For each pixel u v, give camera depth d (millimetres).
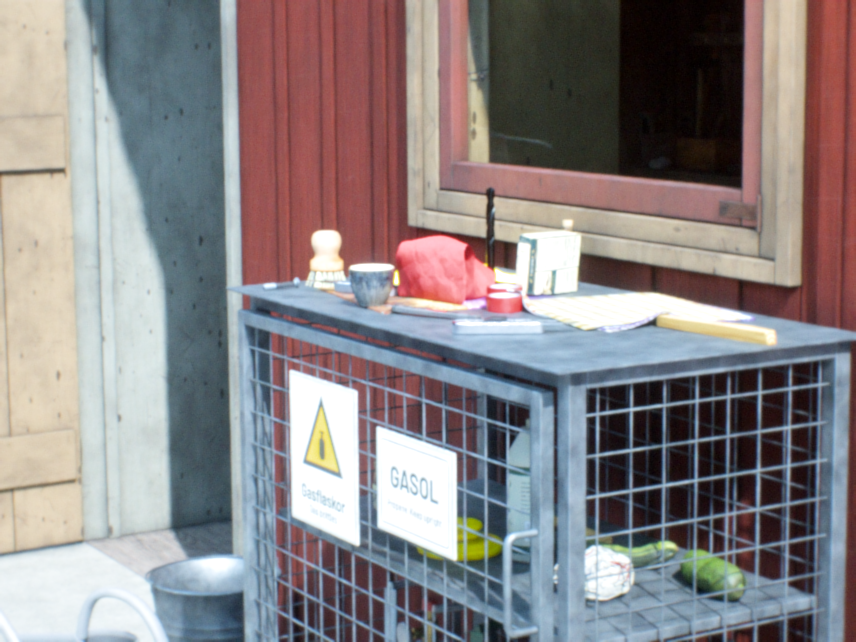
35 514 4933
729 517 2745
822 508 2508
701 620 2433
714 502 2784
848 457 2535
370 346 2615
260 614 3035
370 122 3564
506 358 2310
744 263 2653
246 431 2983
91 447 5026
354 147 3625
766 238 2630
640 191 2873
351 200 3652
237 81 4038
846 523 2548
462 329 2490
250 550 3012
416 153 3394
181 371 5132
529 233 3104
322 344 2735
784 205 2572
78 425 4968
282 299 2838
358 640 3774
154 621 3518
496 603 2510
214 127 5095
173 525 5175
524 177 3137
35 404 4897
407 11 3377
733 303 2698
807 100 2546
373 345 2619
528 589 2572
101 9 4881
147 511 5130
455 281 2736
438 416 3423
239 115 4044
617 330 2509
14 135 4766
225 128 4061
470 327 2489
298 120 3813
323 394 2752
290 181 3865
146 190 5018
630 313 2623
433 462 2500
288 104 3845
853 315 2505
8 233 4805
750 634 2738
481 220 3226
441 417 3414
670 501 2874
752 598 2523
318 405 2768
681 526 2856
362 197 3614
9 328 4835
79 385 4988
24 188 4813
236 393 4129
